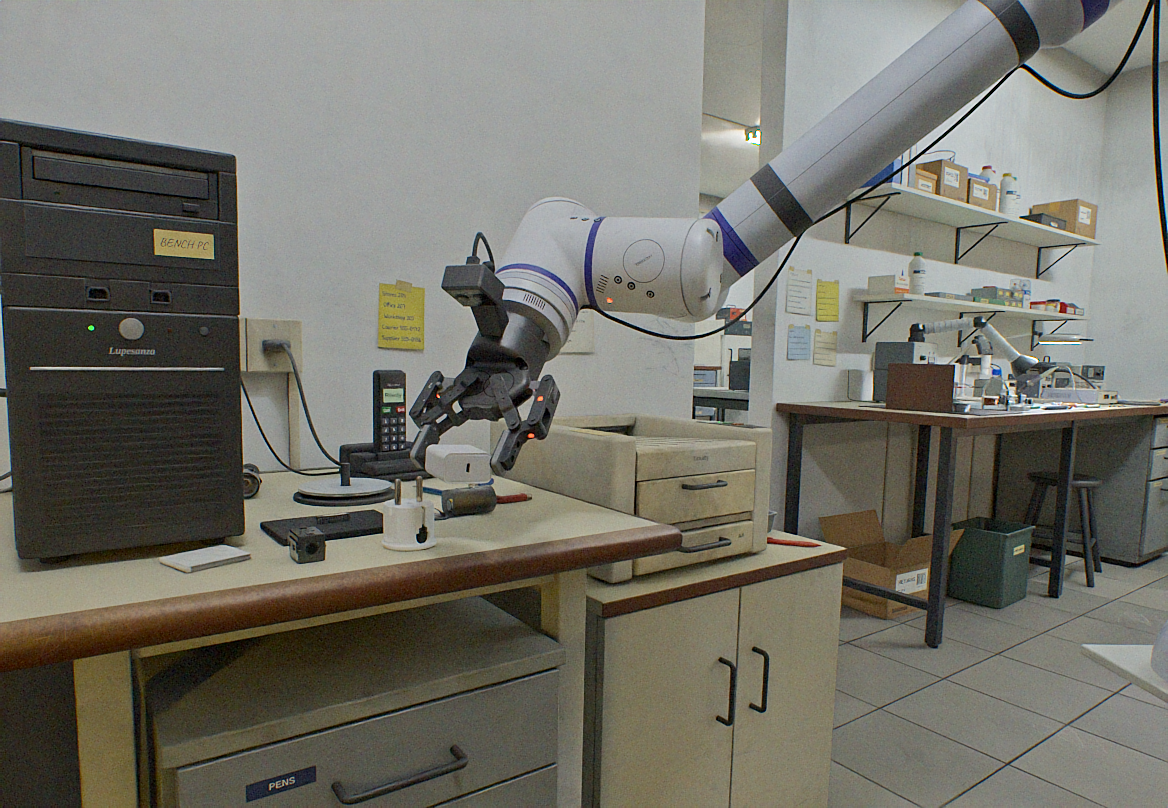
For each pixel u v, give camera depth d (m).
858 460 3.215
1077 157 4.195
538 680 0.794
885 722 1.918
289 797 0.648
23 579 0.597
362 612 0.726
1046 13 0.708
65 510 0.621
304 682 0.712
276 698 0.677
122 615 0.532
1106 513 3.501
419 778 0.684
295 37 1.146
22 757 1.029
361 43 1.205
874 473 3.297
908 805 1.555
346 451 1.111
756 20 3.764
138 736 0.819
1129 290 4.301
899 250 3.247
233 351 0.686
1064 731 1.880
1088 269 4.424
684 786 1.163
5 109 0.951
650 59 1.551
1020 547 2.880
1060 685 2.154
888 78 0.764
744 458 1.239
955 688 2.126
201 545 0.715
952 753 1.767
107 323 0.626
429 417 0.701
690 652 1.140
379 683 0.714
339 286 1.224
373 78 1.222
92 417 0.626
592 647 1.060
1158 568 3.440
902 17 3.103
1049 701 2.049
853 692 2.093
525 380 0.696
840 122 0.782
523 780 0.795
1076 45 3.949
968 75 0.740
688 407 1.711
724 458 1.209
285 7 1.133
